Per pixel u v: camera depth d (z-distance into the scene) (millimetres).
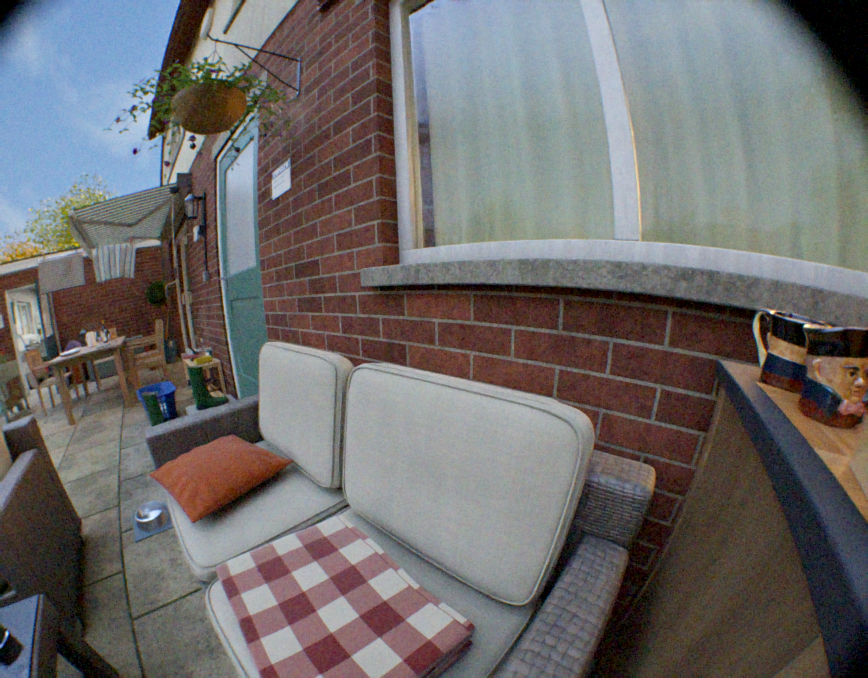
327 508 890
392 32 688
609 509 475
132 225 2883
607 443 593
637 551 568
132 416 2554
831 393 131
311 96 951
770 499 152
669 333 457
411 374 668
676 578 333
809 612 59
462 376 830
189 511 721
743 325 350
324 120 937
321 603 461
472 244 779
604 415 587
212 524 767
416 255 917
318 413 895
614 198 505
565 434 441
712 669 120
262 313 1756
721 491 283
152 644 632
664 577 400
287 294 1400
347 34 731
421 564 663
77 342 3902
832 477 87
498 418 513
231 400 2502
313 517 857
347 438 817
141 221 3149
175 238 4135
